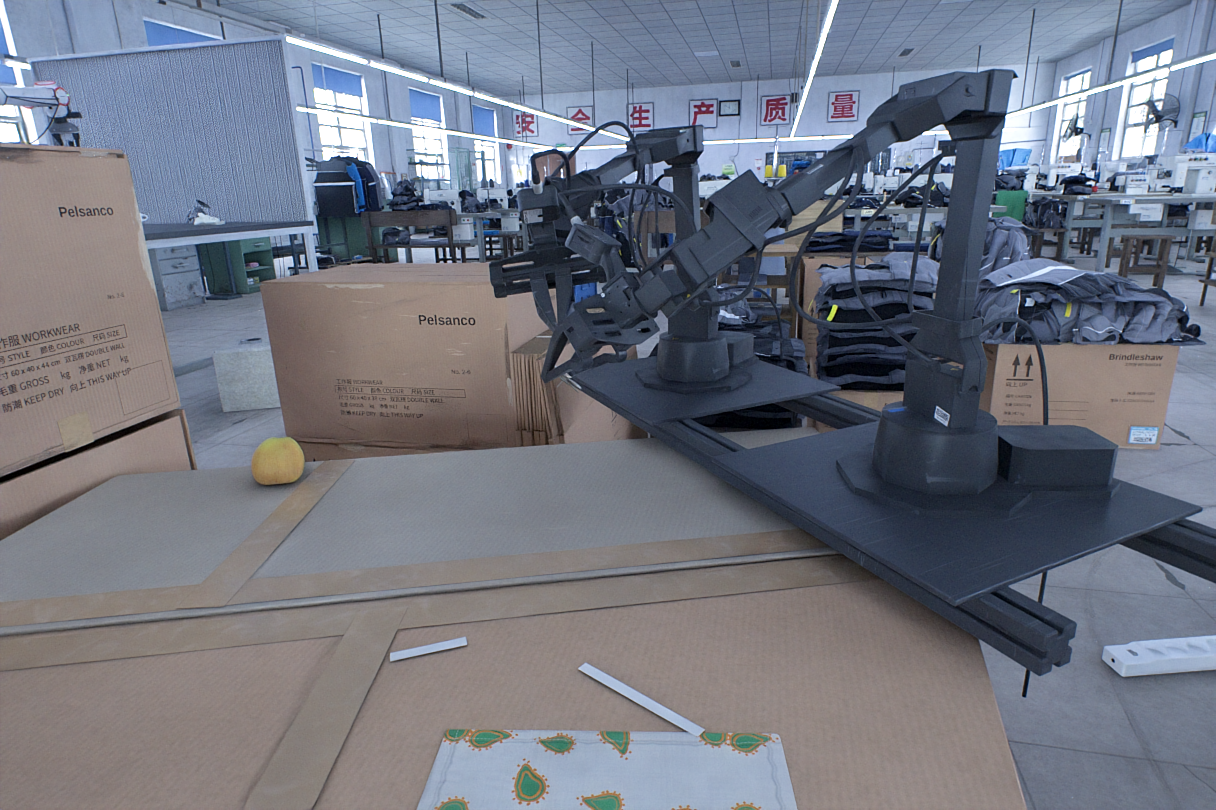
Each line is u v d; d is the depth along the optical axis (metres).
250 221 4.220
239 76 3.968
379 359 1.579
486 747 0.519
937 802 0.463
